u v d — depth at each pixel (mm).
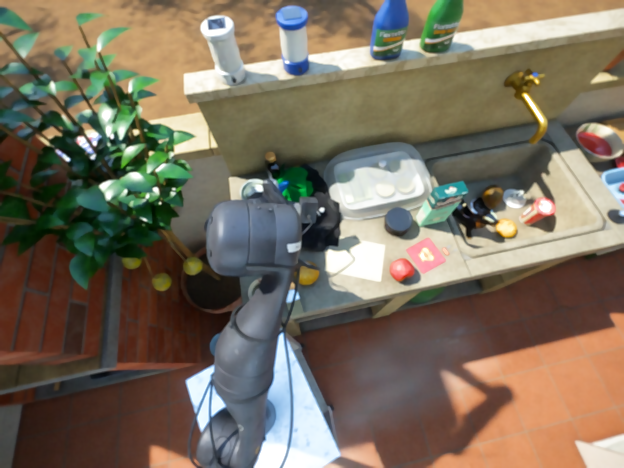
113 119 628
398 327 1649
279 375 834
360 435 1440
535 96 1000
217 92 706
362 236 941
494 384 1528
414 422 1461
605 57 907
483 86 907
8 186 664
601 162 1202
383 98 865
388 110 913
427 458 1400
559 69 911
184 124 1004
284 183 917
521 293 1723
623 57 1039
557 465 1386
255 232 320
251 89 718
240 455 477
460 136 1112
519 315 1671
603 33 792
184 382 1542
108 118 627
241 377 401
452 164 1083
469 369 1558
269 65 731
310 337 1630
